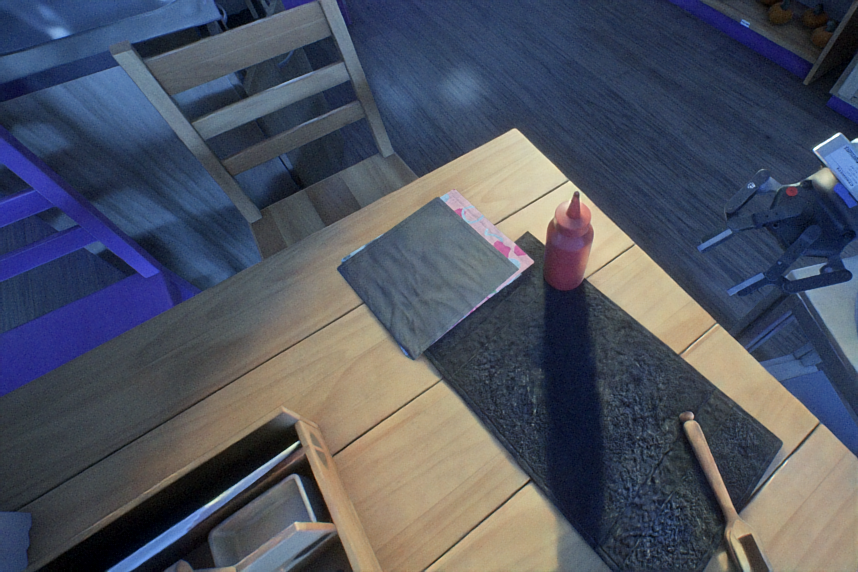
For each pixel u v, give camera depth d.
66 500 0.501
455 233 0.690
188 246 1.176
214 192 1.107
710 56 2.121
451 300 0.623
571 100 1.960
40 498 0.502
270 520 0.477
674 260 1.504
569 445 0.522
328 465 0.491
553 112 1.918
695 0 2.269
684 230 1.571
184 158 1.007
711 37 2.205
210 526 0.451
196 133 0.882
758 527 0.478
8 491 0.506
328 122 1.035
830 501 0.491
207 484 0.464
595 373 0.568
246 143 1.063
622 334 0.596
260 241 1.031
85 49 0.800
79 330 0.916
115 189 0.973
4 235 1.597
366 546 0.458
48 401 0.561
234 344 0.599
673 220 1.596
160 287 0.968
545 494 0.495
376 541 0.476
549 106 1.940
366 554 0.445
